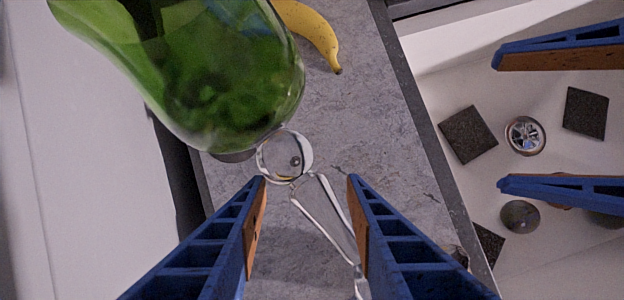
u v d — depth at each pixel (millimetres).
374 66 470
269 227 420
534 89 779
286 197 428
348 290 410
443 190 444
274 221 422
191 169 569
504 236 710
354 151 444
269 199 427
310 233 421
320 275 412
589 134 754
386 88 464
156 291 83
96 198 255
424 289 84
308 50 469
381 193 435
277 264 412
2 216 175
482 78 778
